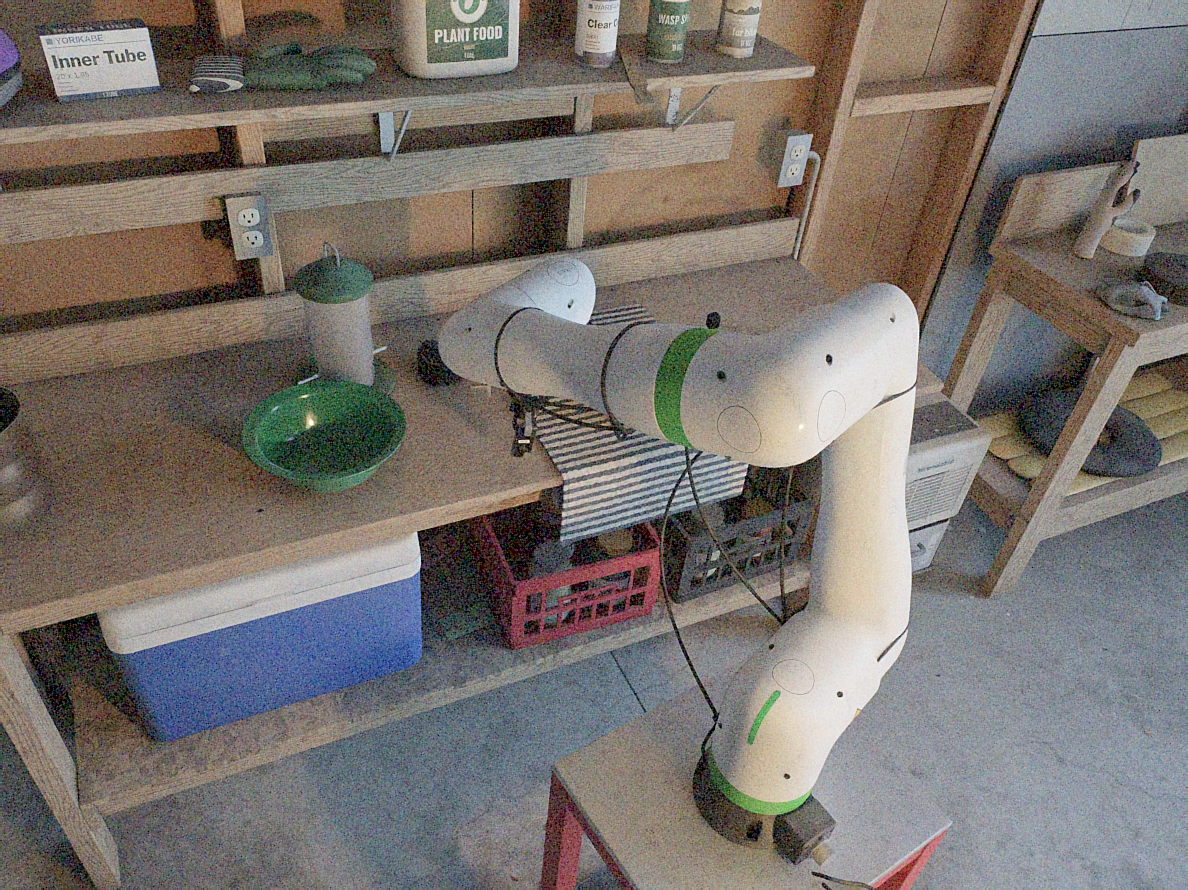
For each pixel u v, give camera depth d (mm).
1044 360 2911
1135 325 1982
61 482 1401
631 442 1573
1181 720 2294
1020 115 2193
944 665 2366
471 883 1853
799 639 1112
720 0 1797
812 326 901
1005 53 2078
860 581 1109
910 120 2194
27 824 1873
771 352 865
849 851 1177
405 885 1840
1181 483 2622
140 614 1484
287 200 1570
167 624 1517
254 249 1574
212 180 1498
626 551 1934
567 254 1879
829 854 1118
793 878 1145
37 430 1485
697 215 2101
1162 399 2795
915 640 2421
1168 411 2760
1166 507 2912
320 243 1761
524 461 1521
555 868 1373
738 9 1554
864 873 1157
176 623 1523
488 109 1645
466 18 1365
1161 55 2270
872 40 2005
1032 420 2604
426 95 1355
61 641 1835
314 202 1592
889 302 970
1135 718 2288
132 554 1305
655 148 1813
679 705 1324
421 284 1778
